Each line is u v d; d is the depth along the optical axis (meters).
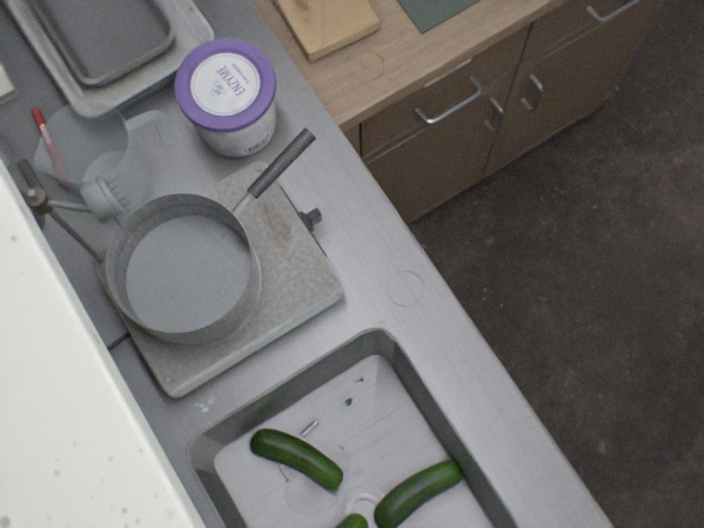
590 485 2.010
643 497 2.000
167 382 1.120
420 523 1.315
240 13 1.347
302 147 1.085
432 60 1.362
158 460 0.261
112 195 0.894
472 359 1.191
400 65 1.361
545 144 2.246
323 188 1.265
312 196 1.262
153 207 1.099
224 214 1.111
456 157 1.855
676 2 2.350
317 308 1.165
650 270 2.147
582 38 1.657
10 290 0.275
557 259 2.161
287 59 1.324
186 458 1.163
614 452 2.029
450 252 2.172
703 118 2.255
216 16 1.347
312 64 1.365
